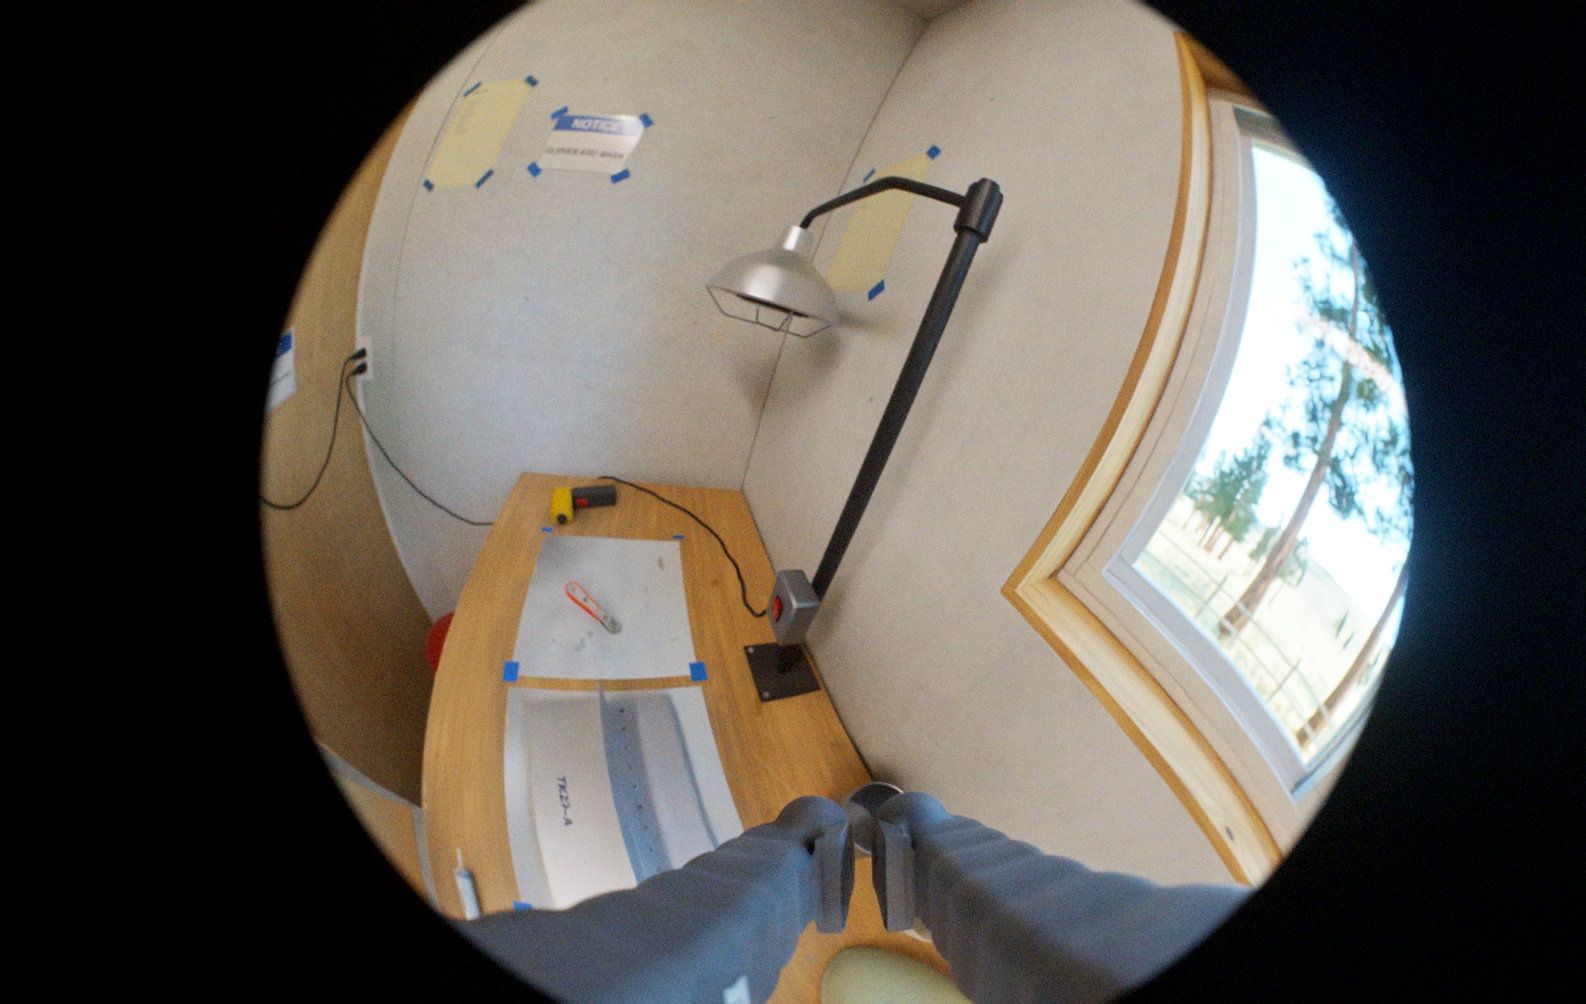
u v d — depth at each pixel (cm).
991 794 22.3
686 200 48.4
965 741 26.5
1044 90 15.7
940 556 32.8
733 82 33.5
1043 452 24.1
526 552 43.1
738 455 88.4
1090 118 13.2
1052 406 23.4
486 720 19.6
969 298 30.7
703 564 61.1
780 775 32.8
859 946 13.7
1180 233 11.2
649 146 37.2
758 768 32.7
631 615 44.5
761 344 74.5
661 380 68.6
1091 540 27.2
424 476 44.2
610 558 51.8
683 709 35.8
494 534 41.6
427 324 30.2
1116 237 16.2
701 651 45.0
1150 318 15.5
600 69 18.1
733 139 43.3
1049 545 23.3
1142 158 11.0
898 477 39.2
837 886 5.5
